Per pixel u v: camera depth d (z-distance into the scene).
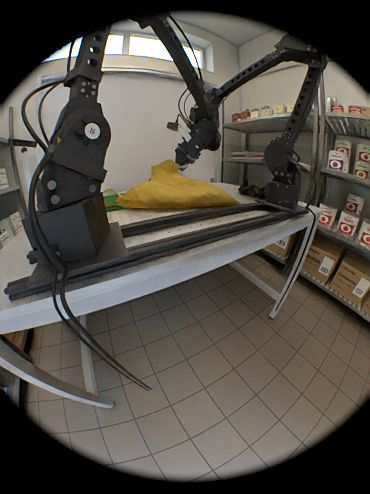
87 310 0.177
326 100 0.662
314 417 0.296
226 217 0.359
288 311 0.965
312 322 0.834
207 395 0.538
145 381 0.597
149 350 0.768
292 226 0.392
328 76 0.482
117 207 0.461
